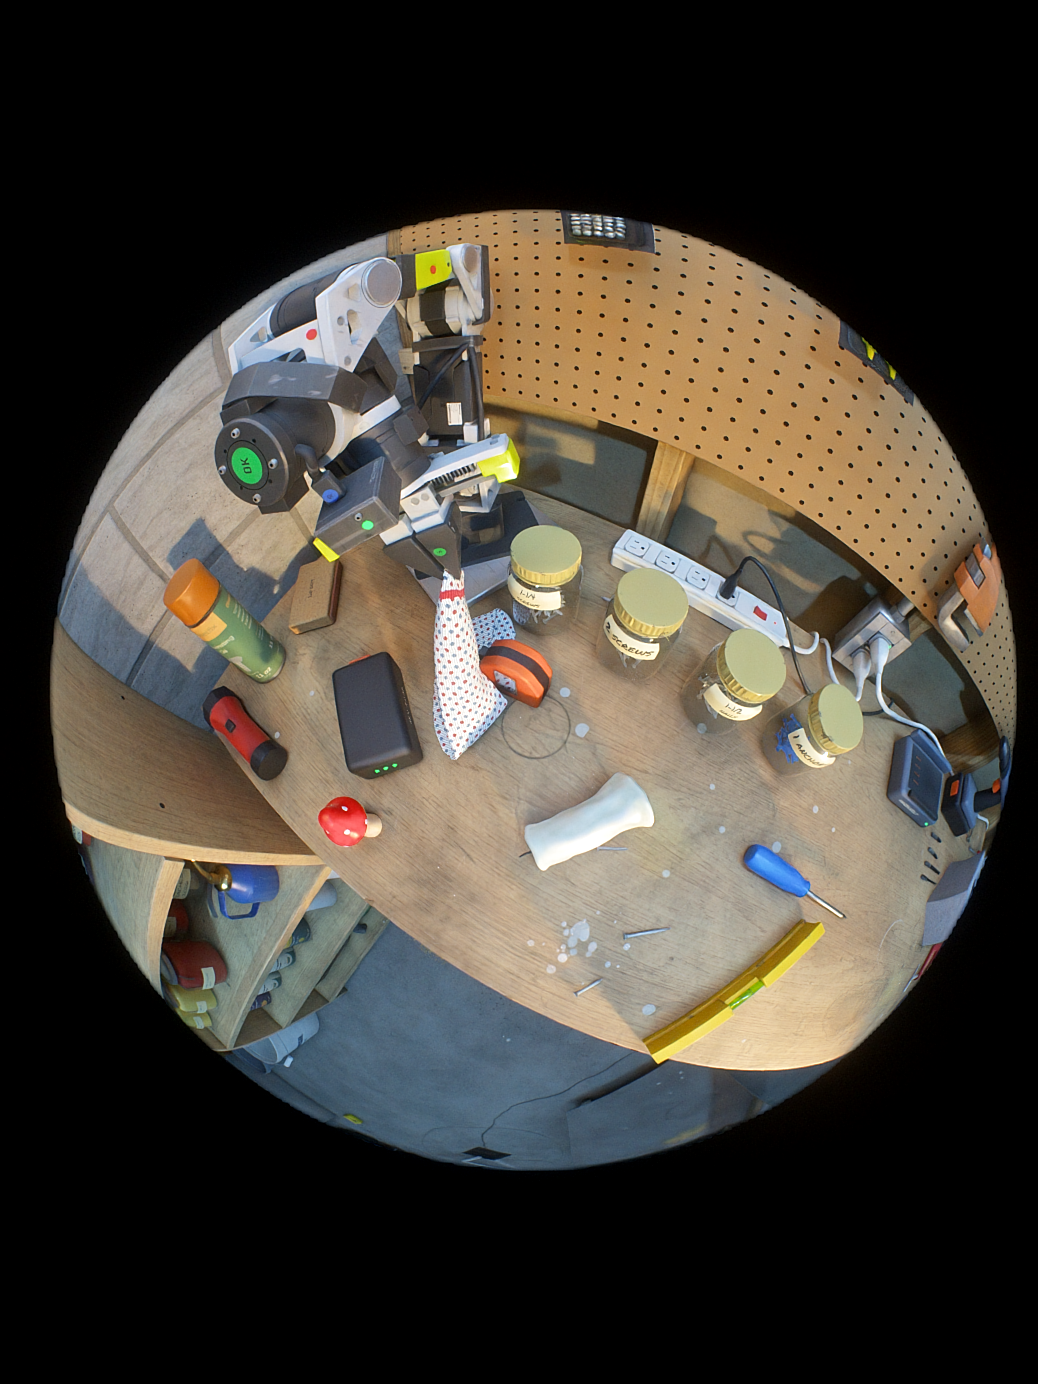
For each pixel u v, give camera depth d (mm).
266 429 103
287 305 73
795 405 205
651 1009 274
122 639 247
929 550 197
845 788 358
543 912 325
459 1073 789
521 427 565
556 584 359
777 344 159
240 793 385
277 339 85
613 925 317
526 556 350
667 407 294
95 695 176
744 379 216
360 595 475
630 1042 257
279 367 88
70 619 131
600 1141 385
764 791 365
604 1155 276
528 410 523
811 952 278
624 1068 792
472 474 362
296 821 355
